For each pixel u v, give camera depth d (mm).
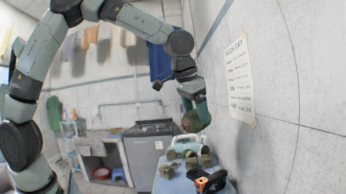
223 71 614
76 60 1964
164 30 295
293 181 176
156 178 626
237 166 499
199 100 348
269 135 295
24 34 1017
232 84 524
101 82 1982
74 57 1961
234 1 371
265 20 251
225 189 475
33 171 128
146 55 2009
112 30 1647
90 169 1647
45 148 1551
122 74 2001
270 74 280
